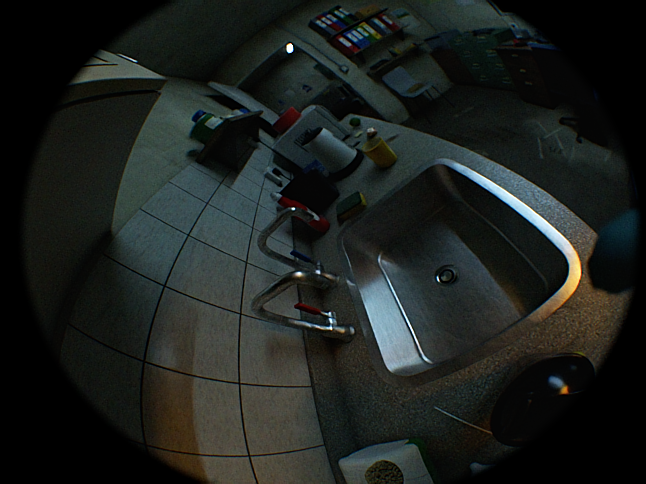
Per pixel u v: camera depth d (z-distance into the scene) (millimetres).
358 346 389
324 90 4432
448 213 595
